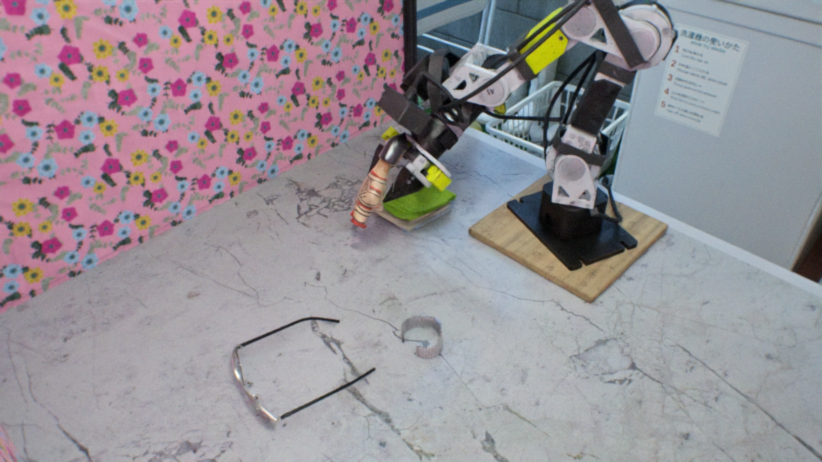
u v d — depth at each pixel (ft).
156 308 2.864
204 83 3.098
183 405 2.444
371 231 3.291
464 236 3.250
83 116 2.732
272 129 3.540
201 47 3.000
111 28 2.654
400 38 3.966
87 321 2.803
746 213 5.654
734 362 2.578
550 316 2.798
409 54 4.014
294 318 2.807
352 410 2.421
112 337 2.726
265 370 2.578
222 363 2.608
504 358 2.614
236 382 2.531
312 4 3.361
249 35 3.164
